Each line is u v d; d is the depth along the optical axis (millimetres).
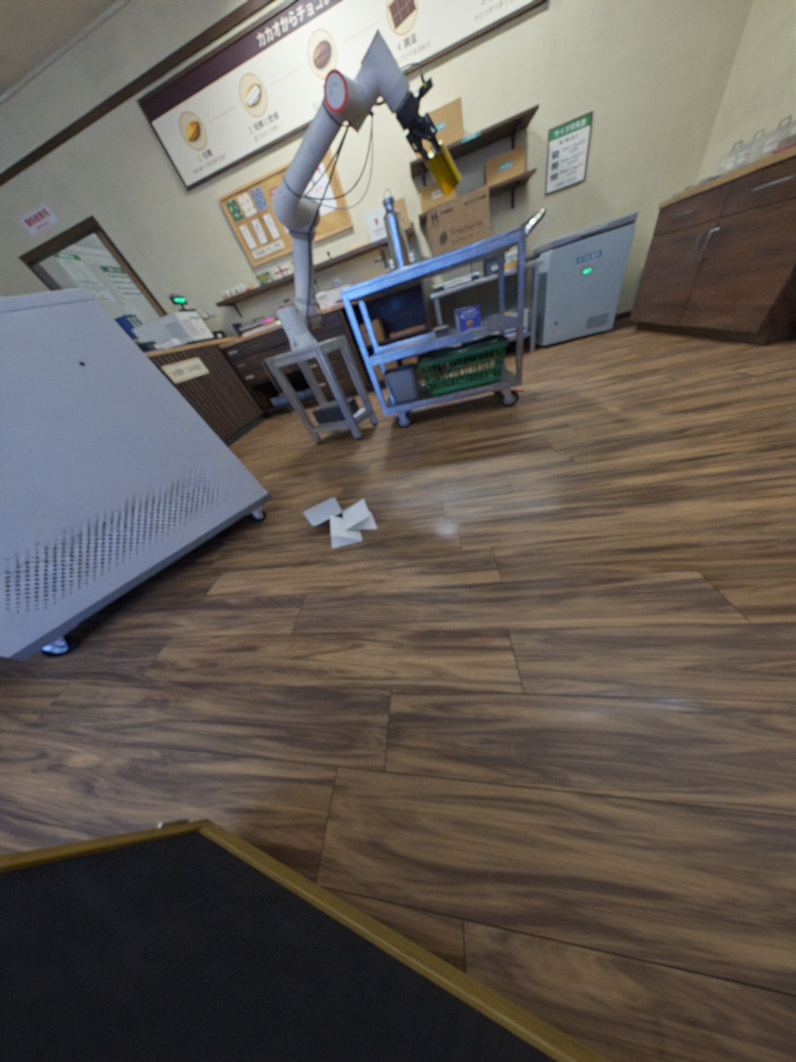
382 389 2994
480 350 1493
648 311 2096
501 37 1748
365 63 870
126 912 262
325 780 498
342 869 411
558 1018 293
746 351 1464
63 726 719
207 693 690
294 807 480
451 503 1059
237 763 554
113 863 316
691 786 391
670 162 2059
